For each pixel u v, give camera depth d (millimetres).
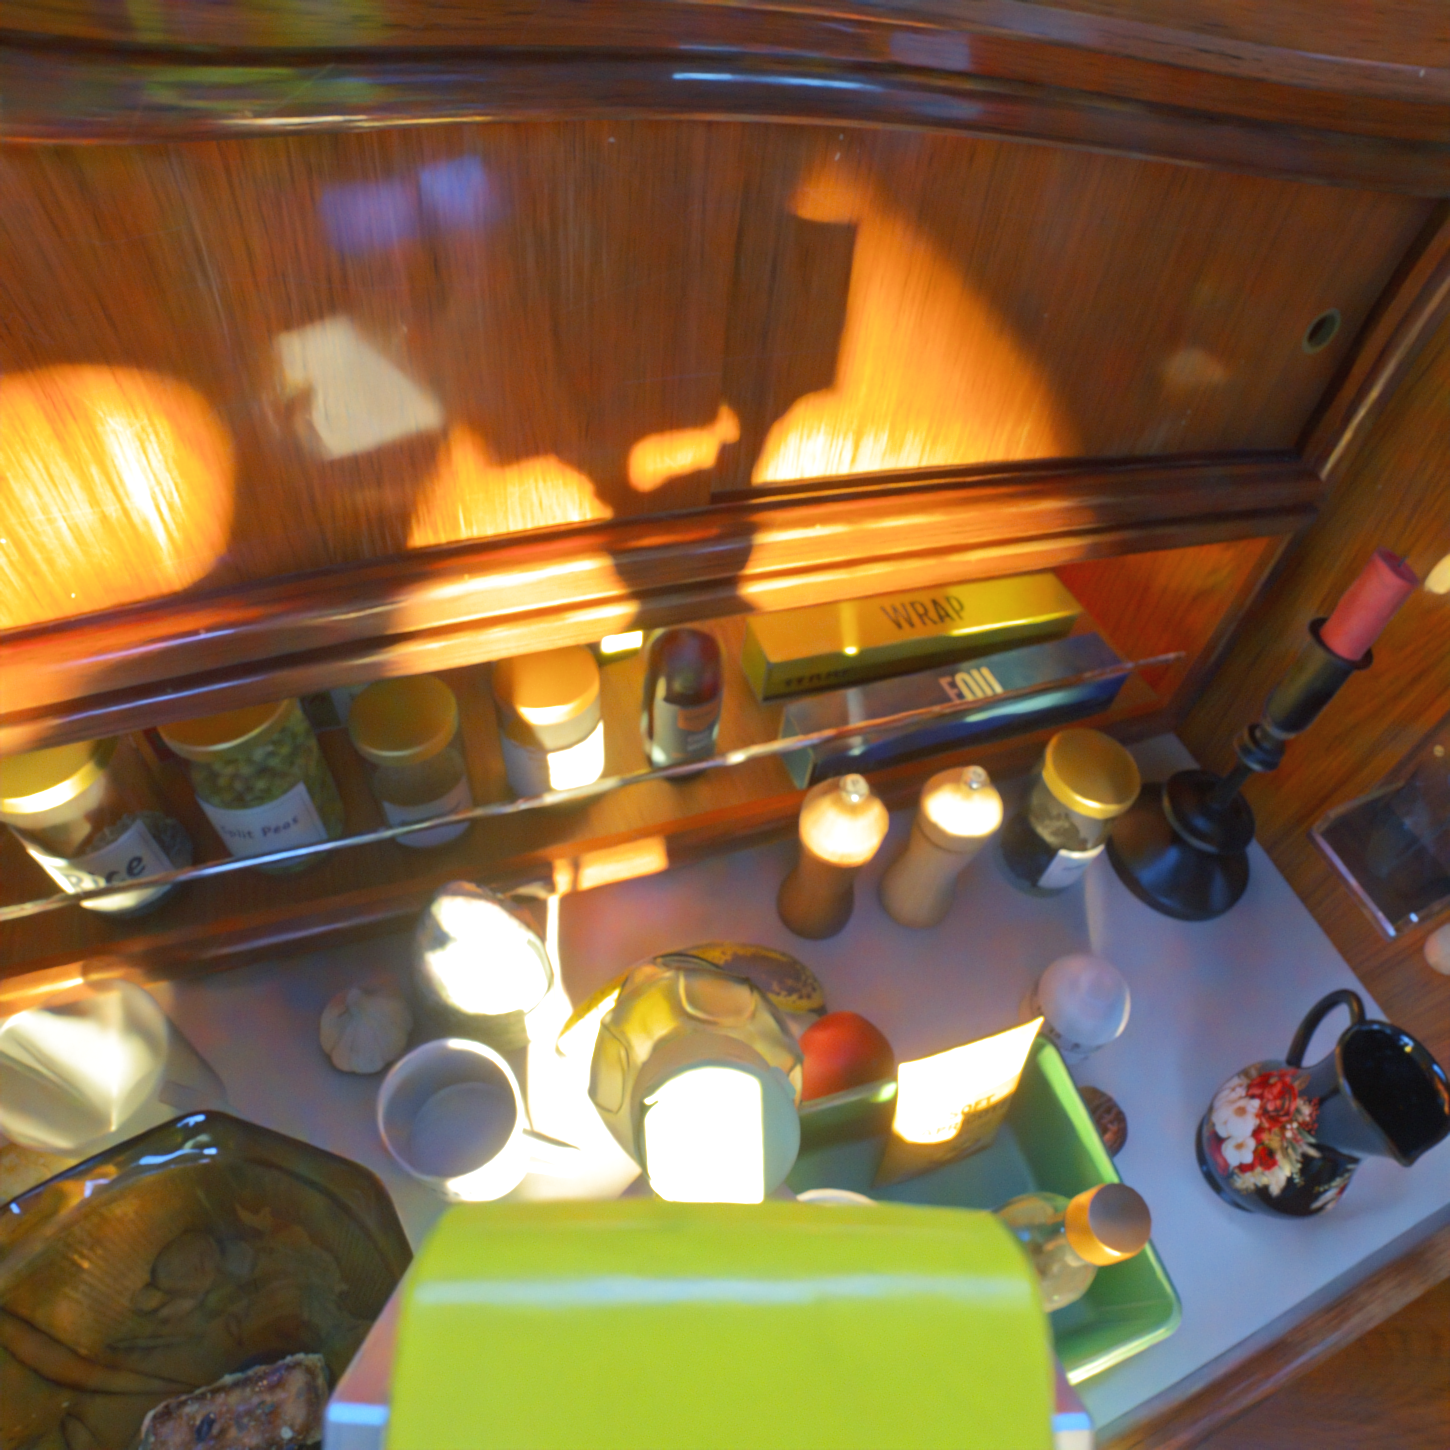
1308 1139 417
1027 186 339
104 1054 470
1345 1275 448
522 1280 71
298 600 337
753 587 415
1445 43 222
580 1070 511
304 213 247
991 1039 418
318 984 525
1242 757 559
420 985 457
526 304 302
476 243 277
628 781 542
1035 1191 477
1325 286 438
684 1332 68
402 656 369
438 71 209
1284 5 195
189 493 303
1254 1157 442
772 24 239
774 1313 70
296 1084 479
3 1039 466
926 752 673
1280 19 199
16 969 455
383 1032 480
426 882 537
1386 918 474
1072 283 386
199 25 192
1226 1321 433
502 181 264
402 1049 487
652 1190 232
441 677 698
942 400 418
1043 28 186
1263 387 488
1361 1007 441
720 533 391
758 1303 70
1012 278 374
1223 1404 375
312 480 321
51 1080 455
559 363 325
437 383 312
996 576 865
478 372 315
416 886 534
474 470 347
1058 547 472
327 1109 472
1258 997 582
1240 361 464
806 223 324
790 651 682
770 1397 66
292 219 247
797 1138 224
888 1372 68
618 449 365
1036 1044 468
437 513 356
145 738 584
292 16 197
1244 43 204
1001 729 694
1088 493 455
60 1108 445
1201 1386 386
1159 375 452
